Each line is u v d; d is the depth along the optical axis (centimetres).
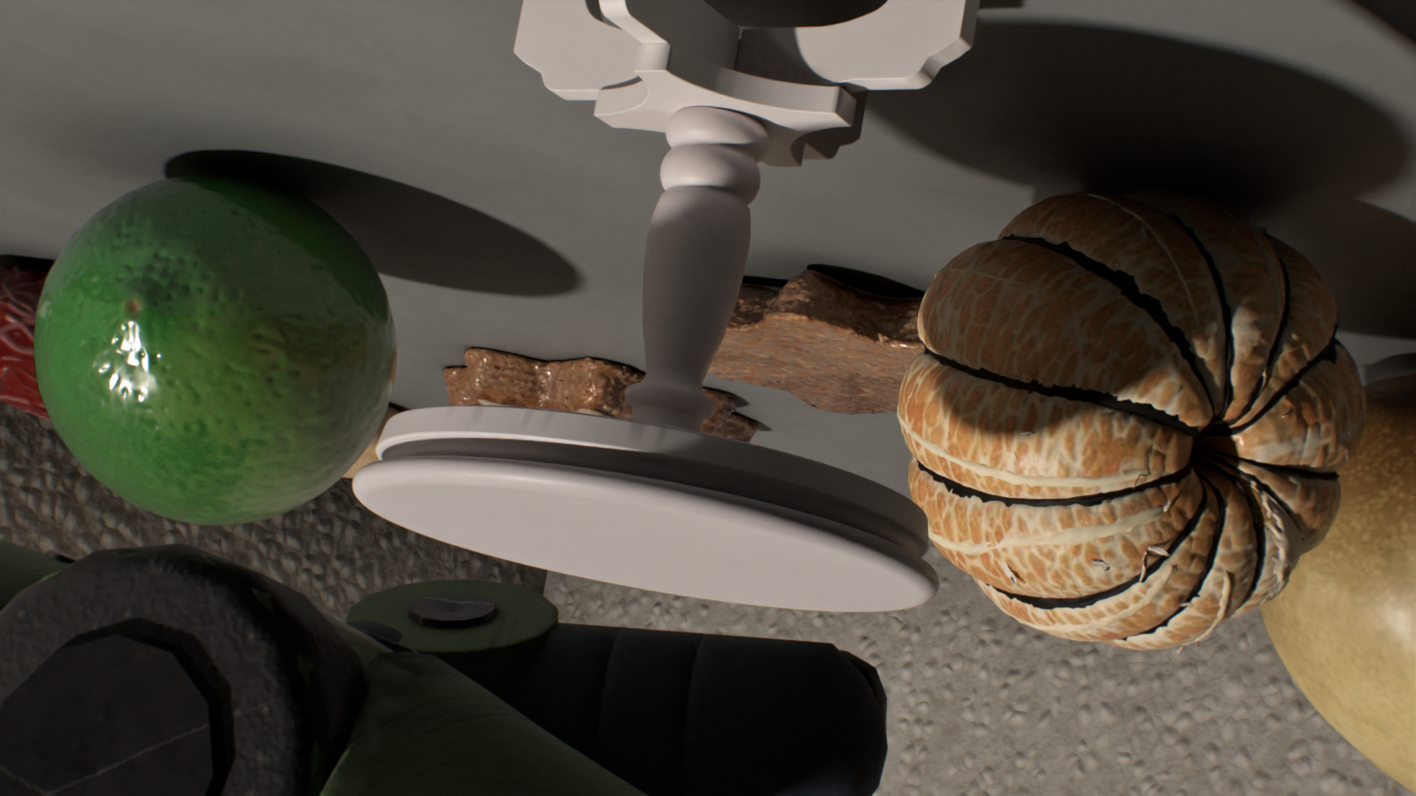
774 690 18.4
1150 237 34.1
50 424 66.4
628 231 42.6
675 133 30.4
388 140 40.0
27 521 65.9
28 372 51.2
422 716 12.2
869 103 34.6
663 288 29.9
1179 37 30.6
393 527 73.9
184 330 40.0
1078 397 33.5
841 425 54.0
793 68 30.2
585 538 29.5
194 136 41.6
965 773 66.5
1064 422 33.4
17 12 37.1
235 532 70.2
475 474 27.2
